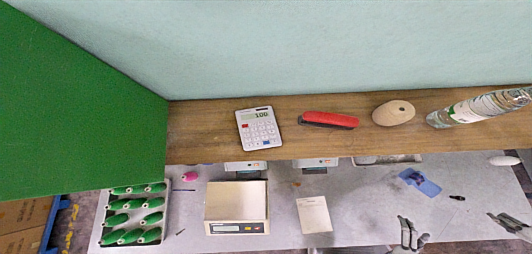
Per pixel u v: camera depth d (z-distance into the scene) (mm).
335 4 229
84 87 273
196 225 881
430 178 936
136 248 854
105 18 234
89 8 219
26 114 203
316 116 420
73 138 248
